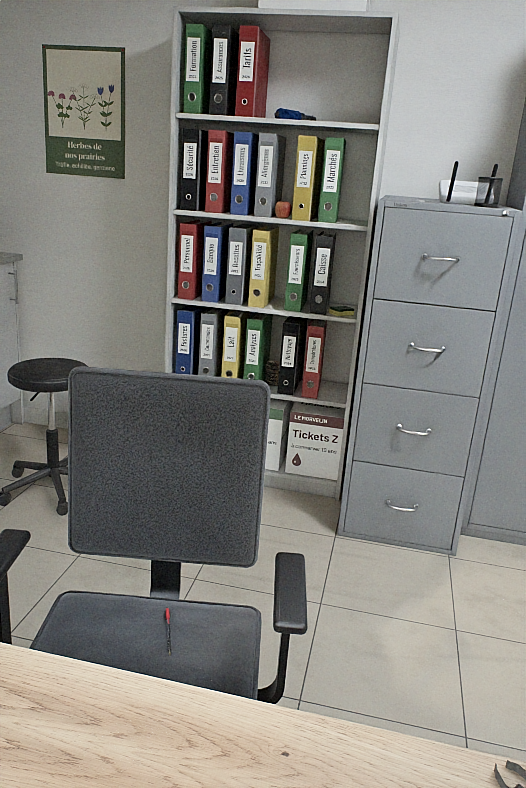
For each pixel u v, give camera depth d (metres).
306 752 0.806
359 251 2.914
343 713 1.810
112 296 3.260
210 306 2.833
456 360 2.370
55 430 2.807
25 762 0.766
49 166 3.122
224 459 1.409
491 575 2.494
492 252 2.233
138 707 0.854
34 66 3.000
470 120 2.680
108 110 2.982
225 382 1.376
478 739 1.757
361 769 0.788
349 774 0.780
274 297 3.044
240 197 2.748
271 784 0.761
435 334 2.358
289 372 2.864
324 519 2.808
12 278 3.275
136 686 0.887
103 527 1.457
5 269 3.206
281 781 0.765
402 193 2.821
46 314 3.370
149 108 2.945
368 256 2.619
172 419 1.394
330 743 0.821
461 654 2.067
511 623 2.230
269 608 2.218
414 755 0.812
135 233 3.136
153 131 2.972
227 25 2.497
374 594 2.332
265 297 2.808
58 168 3.116
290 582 1.235
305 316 2.755
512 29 2.553
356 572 2.452
